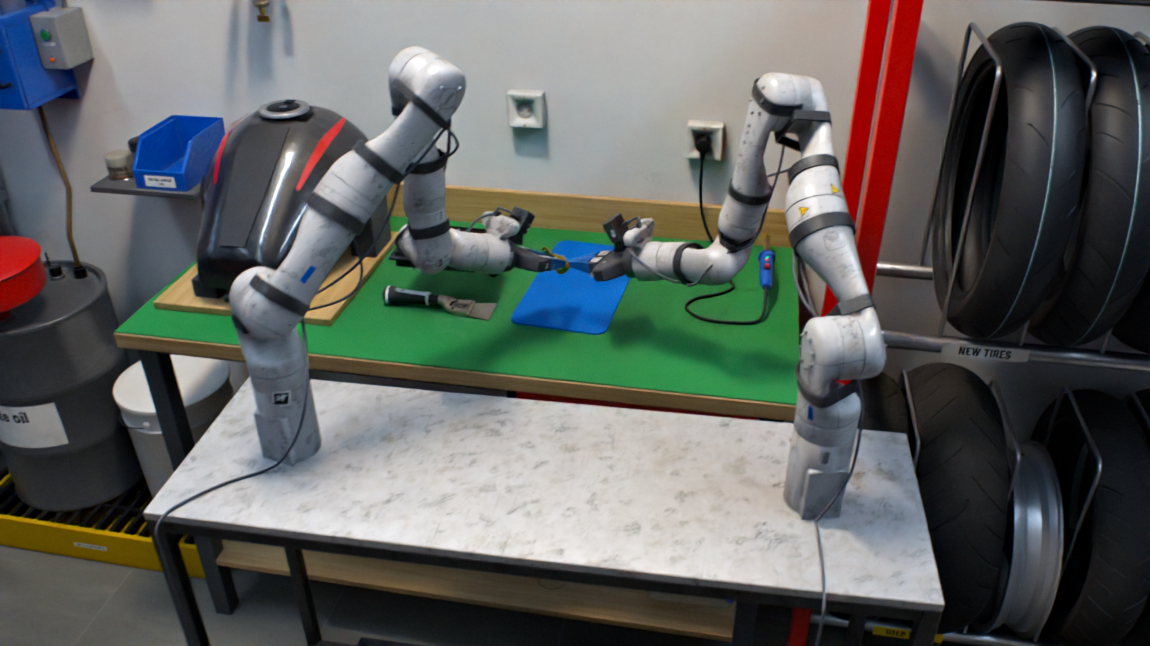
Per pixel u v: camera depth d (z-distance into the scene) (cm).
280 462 152.4
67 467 249.1
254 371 146.9
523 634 234.8
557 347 186.8
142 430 239.5
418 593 221.5
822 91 146.4
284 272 139.0
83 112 245.2
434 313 198.3
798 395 137.8
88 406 245.3
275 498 148.3
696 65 208.8
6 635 233.9
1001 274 157.1
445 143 230.2
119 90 239.8
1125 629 191.2
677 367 180.5
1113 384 229.3
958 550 188.1
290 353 147.6
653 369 179.9
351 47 221.9
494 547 139.0
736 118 213.2
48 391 236.7
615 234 175.9
